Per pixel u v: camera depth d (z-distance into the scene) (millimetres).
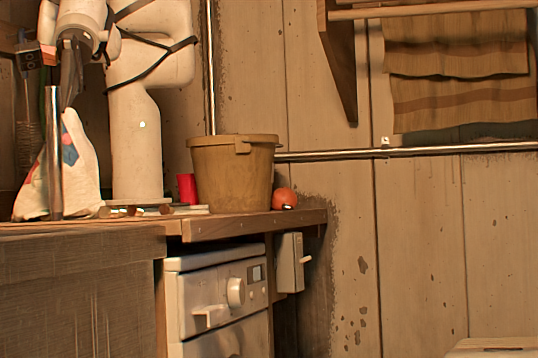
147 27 2621
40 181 2124
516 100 3005
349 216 3186
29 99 3187
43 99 3120
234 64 3246
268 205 2946
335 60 2894
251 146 2894
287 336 3209
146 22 2611
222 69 3252
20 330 1460
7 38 3013
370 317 3172
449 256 3140
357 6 3170
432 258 3147
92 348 1679
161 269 2001
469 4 2763
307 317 3200
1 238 1412
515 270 3110
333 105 3199
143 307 1890
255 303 2482
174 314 2011
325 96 3203
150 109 2587
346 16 2812
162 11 2609
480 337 3122
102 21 2312
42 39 2361
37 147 3001
